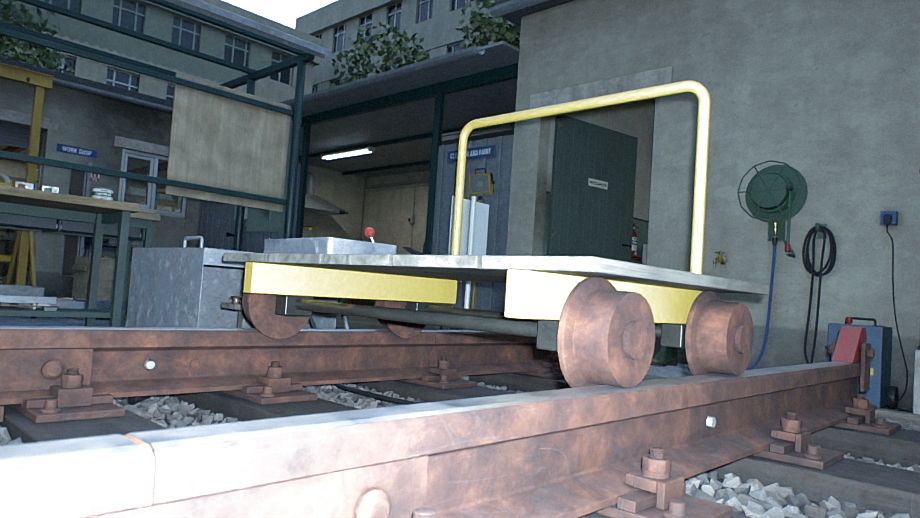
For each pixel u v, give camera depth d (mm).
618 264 972
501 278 1559
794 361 3964
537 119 5486
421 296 1989
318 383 1808
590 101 1769
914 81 3655
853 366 1973
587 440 954
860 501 1212
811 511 1157
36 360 1346
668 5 4737
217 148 4797
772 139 4159
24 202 3610
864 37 3845
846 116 3877
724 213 4332
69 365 1390
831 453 1377
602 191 5964
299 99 5213
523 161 5553
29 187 3420
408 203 11696
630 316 1015
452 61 5843
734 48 4376
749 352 1385
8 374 1311
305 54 5185
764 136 4195
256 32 4813
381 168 11430
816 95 4001
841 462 1370
